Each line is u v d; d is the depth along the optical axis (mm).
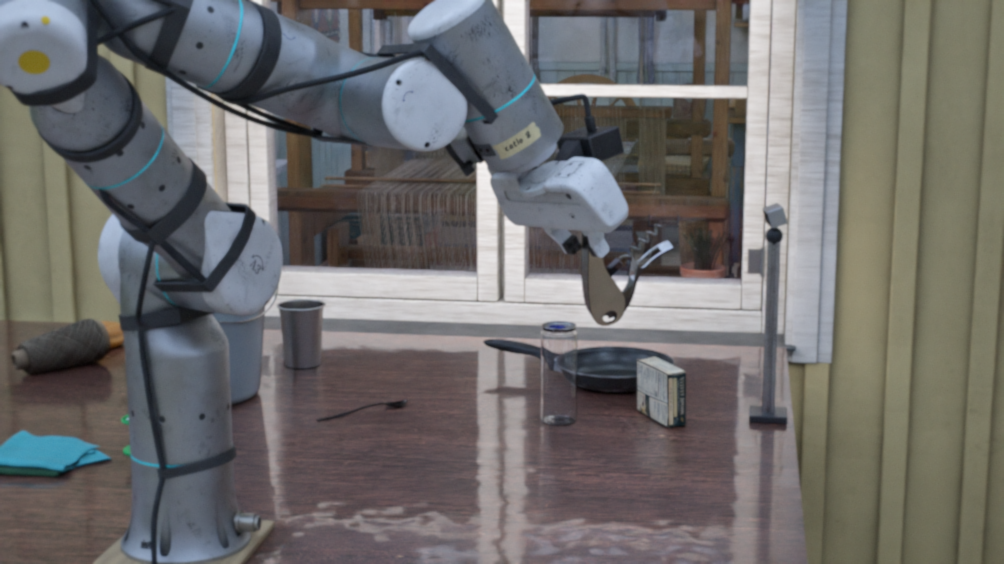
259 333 2590
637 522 2044
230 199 3242
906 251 2964
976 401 3002
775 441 2381
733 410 2543
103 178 1653
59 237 3226
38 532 2013
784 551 1944
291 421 2488
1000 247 2935
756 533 2005
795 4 2987
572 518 2059
